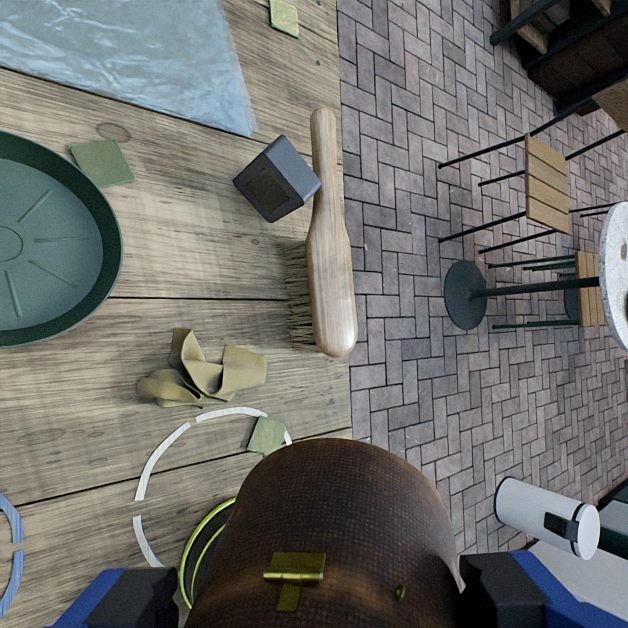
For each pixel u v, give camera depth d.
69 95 0.327
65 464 0.314
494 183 2.220
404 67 1.798
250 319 0.417
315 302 0.399
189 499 0.370
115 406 0.337
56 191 0.294
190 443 0.373
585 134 3.081
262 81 0.440
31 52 0.311
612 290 1.252
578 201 2.935
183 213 0.380
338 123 0.505
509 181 2.324
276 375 0.433
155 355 0.358
